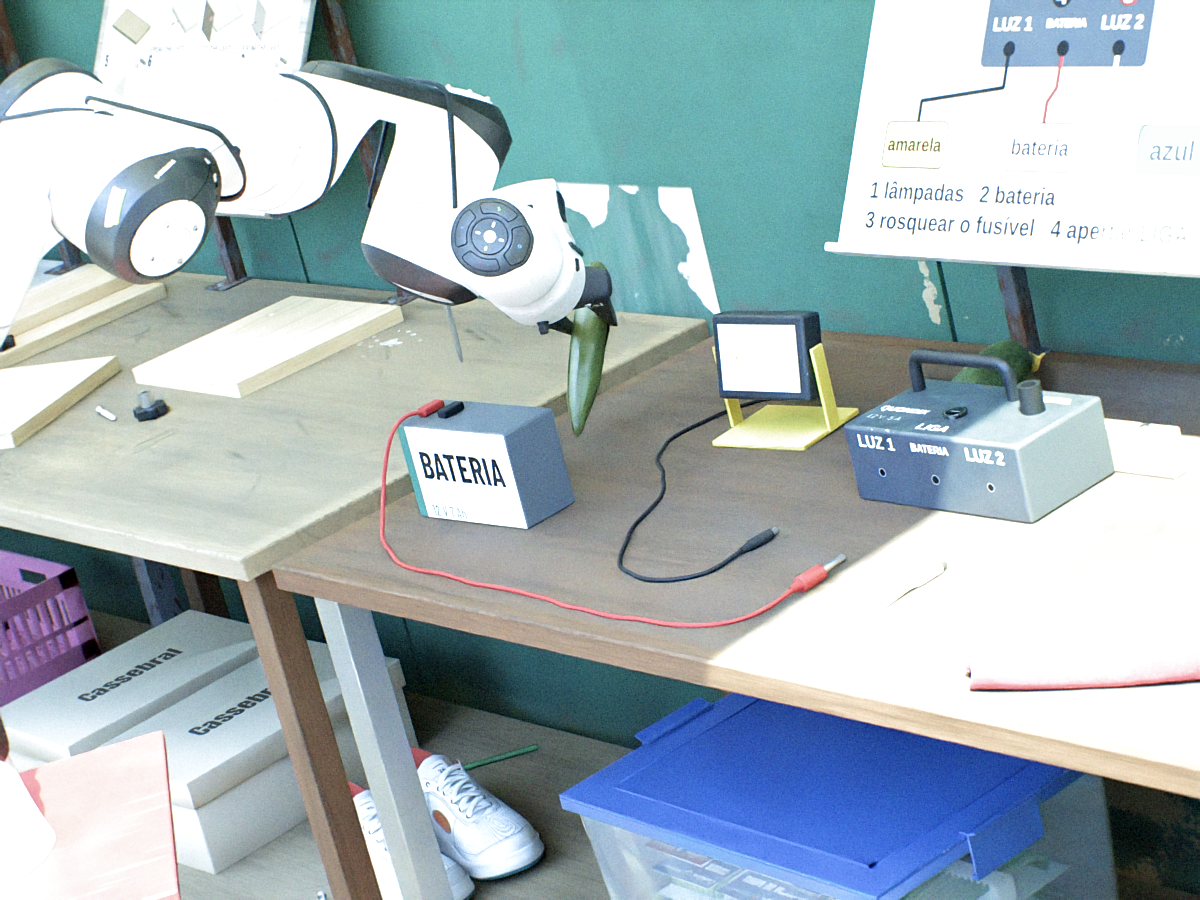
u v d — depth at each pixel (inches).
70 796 101.50
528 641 99.71
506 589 102.25
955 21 104.43
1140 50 98.05
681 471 109.38
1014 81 102.02
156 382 137.40
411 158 104.00
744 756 114.81
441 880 114.43
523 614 99.99
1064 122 100.11
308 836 141.46
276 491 118.74
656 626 96.21
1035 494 96.31
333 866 118.17
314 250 149.18
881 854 104.71
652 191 127.69
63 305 151.46
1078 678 84.01
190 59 93.38
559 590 101.24
